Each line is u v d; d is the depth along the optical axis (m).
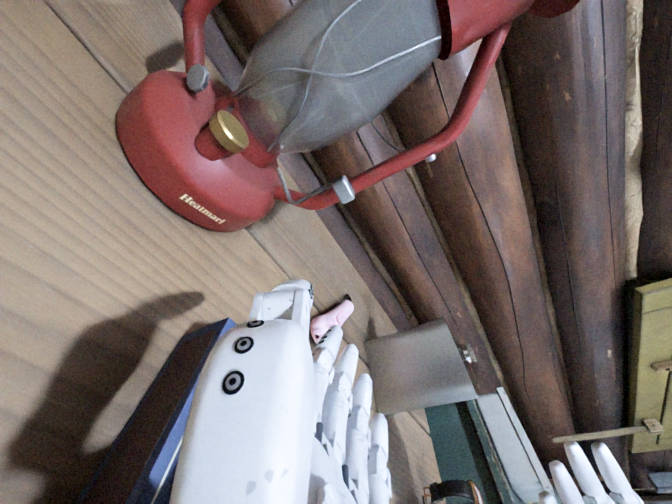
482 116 0.363
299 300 0.068
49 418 0.090
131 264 0.136
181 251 0.166
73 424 0.094
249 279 0.213
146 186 0.164
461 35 0.142
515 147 0.424
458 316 0.605
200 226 0.190
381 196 0.437
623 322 0.582
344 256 0.469
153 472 0.080
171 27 0.271
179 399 0.100
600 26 0.298
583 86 0.332
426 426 0.476
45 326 0.098
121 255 0.133
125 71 0.188
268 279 0.236
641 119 0.385
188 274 0.164
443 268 0.545
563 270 0.527
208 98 0.176
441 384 0.302
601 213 0.429
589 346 0.629
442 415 0.580
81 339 0.106
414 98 0.364
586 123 0.355
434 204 0.480
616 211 0.430
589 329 0.594
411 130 0.399
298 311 0.065
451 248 0.534
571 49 0.314
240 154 0.181
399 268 0.534
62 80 0.144
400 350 0.347
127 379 0.114
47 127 0.128
